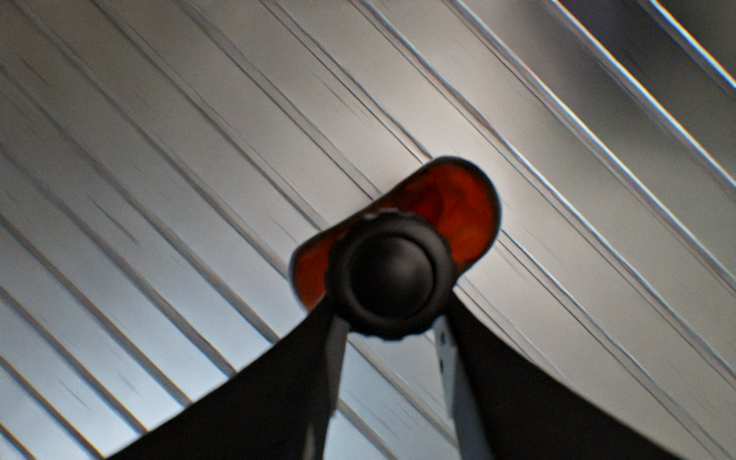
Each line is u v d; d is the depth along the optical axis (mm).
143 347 317
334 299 85
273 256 316
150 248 309
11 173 312
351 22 286
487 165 288
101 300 316
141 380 319
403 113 289
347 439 312
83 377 324
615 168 292
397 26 284
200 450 55
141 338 316
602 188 284
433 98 286
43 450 330
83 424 325
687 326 290
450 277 83
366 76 288
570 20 279
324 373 80
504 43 280
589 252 288
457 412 80
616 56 276
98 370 321
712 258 284
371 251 83
